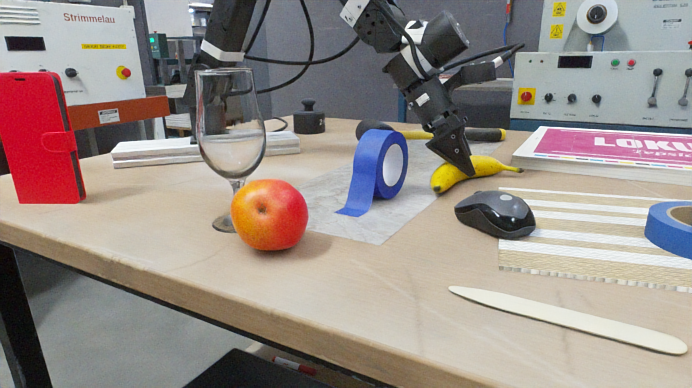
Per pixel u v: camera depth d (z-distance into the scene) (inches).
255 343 52.46
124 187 25.94
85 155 107.35
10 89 21.39
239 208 15.80
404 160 23.83
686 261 15.70
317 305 13.61
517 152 29.58
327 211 21.50
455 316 12.94
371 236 18.53
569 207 21.18
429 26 24.00
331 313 13.18
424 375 11.23
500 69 121.33
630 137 33.64
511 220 17.44
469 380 10.61
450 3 122.72
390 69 25.54
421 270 15.68
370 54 138.58
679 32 92.33
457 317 12.90
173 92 93.17
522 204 17.99
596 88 78.41
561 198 22.47
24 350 29.20
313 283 14.90
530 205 21.53
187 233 19.19
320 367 48.32
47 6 66.57
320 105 152.97
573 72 79.42
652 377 10.45
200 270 15.90
